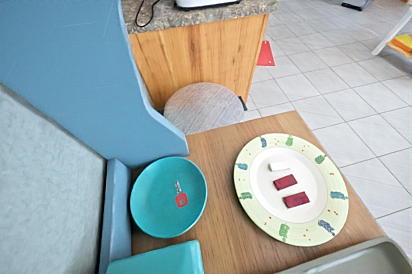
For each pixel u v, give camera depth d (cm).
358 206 30.6
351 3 248.4
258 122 41.5
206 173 34.8
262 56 193.9
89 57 14.8
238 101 73.9
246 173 32.9
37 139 17.9
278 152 35.9
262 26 73.9
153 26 61.7
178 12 62.4
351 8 257.0
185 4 60.4
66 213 19.5
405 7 254.1
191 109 69.4
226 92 76.0
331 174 32.1
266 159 35.2
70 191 20.8
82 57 14.6
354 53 194.0
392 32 170.2
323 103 153.8
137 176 34.8
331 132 136.5
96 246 23.2
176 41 69.9
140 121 23.5
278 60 191.0
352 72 176.1
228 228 29.2
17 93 15.8
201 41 72.7
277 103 155.3
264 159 35.3
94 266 22.0
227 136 39.5
